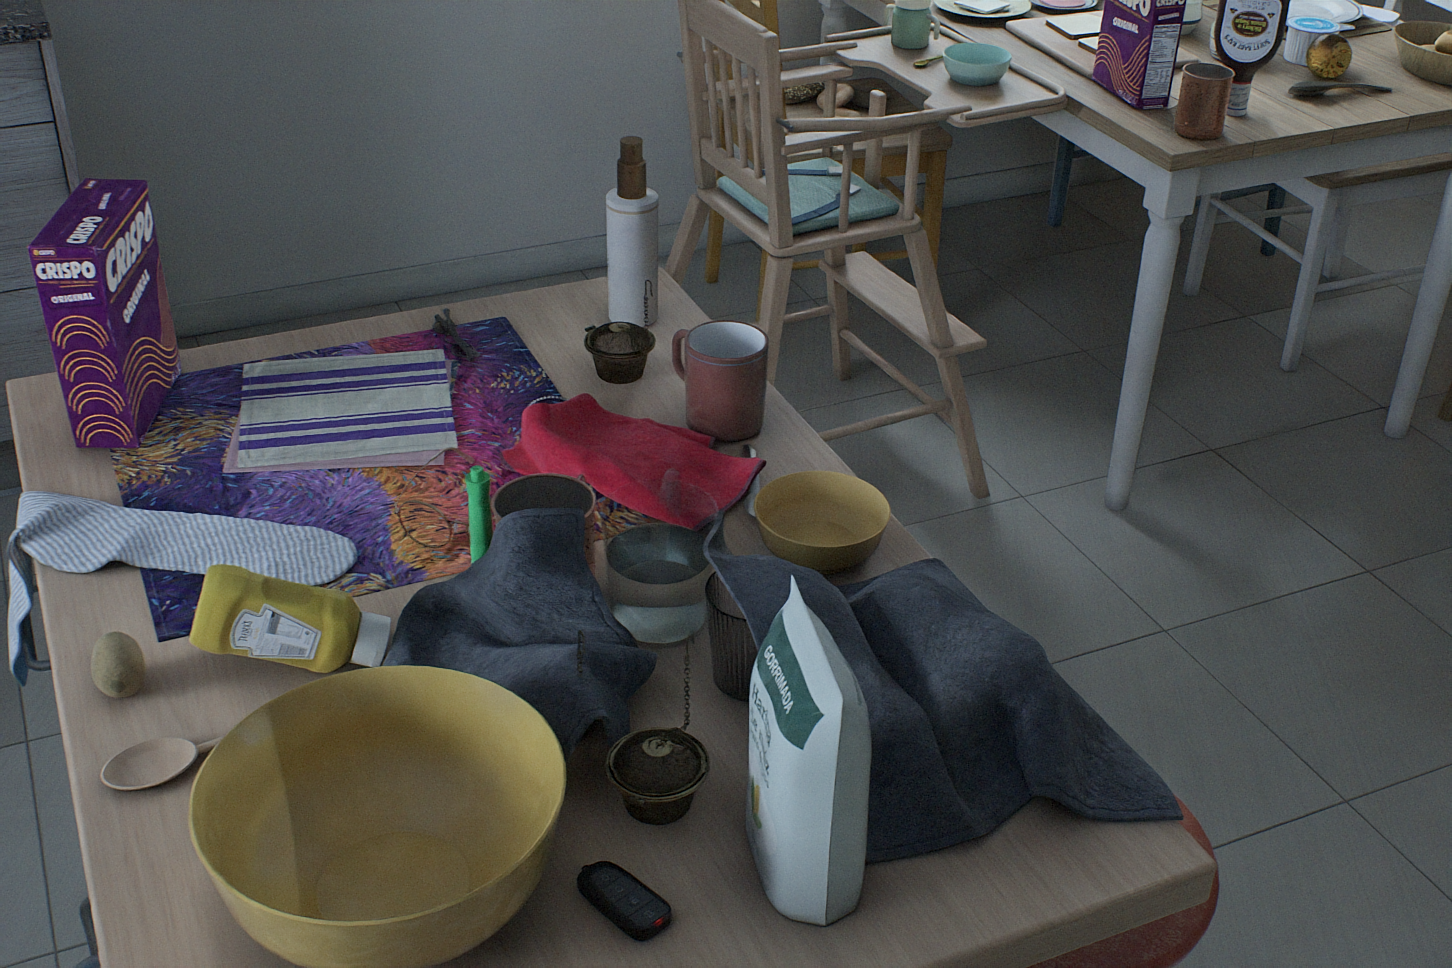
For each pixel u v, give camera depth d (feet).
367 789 3.862
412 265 12.514
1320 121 9.326
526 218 12.711
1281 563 9.944
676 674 4.352
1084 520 10.289
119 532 4.804
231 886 3.260
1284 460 10.934
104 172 11.216
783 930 3.626
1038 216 14.186
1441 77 9.854
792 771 3.425
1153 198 9.289
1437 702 8.888
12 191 9.142
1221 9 9.076
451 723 3.875
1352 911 7.622
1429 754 8.538
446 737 3.890
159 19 10.863
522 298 6.161
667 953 3.565
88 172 11.172
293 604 4.174
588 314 6.064
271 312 12.191
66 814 7.961
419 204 12.287
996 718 4.039
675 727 3.927
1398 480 10.757
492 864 3.704
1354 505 10.497
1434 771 8.432
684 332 5.389
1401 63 10.131
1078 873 3.787
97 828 3.836
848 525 4.908
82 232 4.914
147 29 10.863
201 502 4.972
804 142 8.910
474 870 3.715
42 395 5.488
